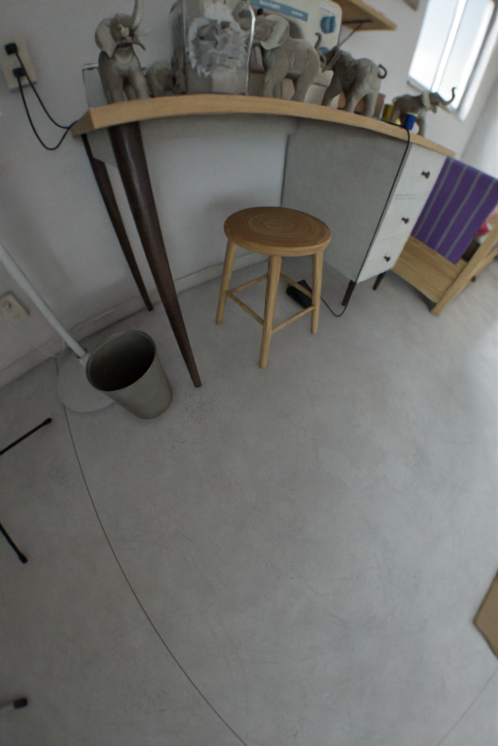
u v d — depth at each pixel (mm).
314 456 703
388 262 954
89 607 437
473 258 780
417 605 460
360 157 584
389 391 834
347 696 337
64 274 688
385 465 688
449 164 628
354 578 517
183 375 840
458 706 261
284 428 749
